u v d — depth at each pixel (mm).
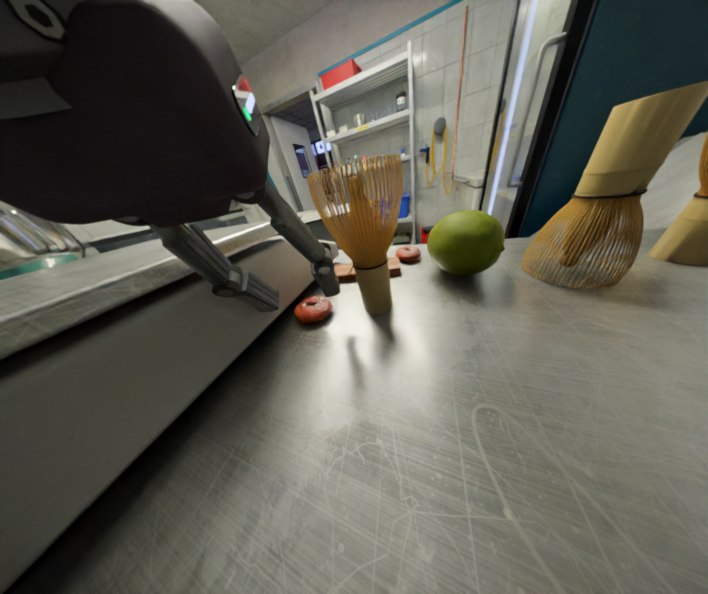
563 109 531
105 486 68
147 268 75
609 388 74
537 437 66
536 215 697
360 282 129
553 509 52
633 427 63
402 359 104
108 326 70
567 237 130
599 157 102
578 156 574
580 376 80
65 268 130
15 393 53
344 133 1723
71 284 69
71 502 61
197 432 91
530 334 102
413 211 1945
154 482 76
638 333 91
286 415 90
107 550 62
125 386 72
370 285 125
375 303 135
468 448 67
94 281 65
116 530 66
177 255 63
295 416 88
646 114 84
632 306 105
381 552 52
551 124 554
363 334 127
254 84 2058
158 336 81
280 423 87
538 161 610
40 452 56
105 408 68
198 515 65
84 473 64
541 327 104
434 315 129
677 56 430
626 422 65
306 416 87
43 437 57
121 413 71
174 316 86
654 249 136
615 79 474
